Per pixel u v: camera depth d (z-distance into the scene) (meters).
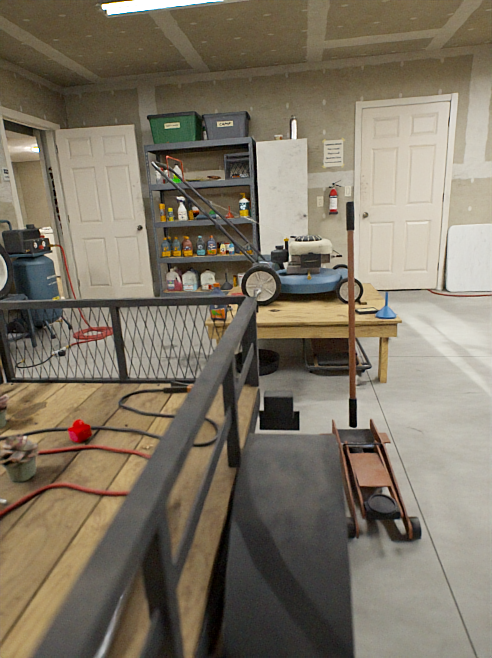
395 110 4.515
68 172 4.823
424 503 1.538
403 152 4.620
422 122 4.516
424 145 4.578
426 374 2.647
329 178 4.795
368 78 4.463
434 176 4.648
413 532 1.352
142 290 5.179
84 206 4.925
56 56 3.936
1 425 1.302
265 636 0.655
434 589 1.200
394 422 2.103
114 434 1.231
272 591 0.677
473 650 1.037
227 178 4.579
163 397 1.459
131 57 4.067
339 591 0.664
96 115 4.933
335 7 3.253
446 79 4.374
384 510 1.338
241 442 1.153
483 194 4.635
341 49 4.164
